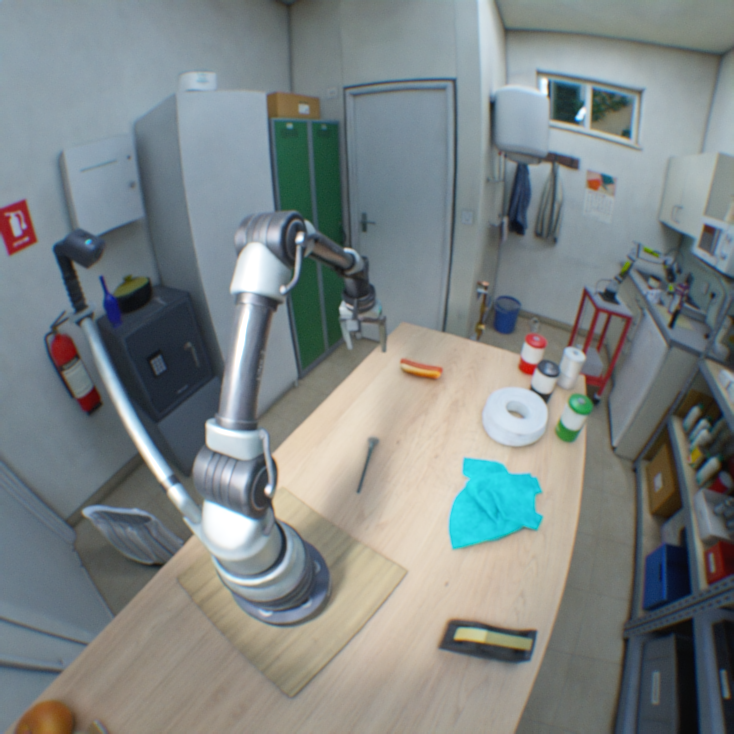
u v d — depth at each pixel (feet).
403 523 1.911
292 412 6.970
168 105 2.816
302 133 5.094
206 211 4.049
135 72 2.765
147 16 2.289
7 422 2.827
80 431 4.225
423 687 1.030
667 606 2.001
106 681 0.816
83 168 2.695
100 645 0.978
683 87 3.286
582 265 8.123
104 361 1.355
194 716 0.803
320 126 5.396
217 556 0.950
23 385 3.060
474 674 1.052
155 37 2.628
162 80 3.242
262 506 1.014
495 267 9.711
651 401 4.381
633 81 3.997
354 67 4.845
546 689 2.220
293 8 4.173
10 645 0.863
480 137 4.765
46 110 1.987
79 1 1.462
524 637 1.096
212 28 3.290
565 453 2.228
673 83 3.386
